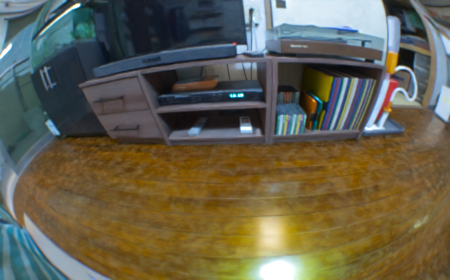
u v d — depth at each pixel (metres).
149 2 0.478
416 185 0.367
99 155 0.740
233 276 0.247
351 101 0.594
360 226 0.319
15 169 0.468
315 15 0.668
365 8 0.548
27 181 0.476
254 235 0.365
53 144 0.877
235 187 0.535
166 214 0.441
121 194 0.511
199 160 0.678
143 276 0.219
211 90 0.656
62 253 0.151
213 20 0.556
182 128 0.830
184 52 0.495
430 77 0.770
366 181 0.470
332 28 0.414
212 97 0.637
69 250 0.204
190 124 0.863
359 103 0.599
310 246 0.305
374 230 0.286
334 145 0.684
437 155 0.444
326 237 0.320
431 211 0.195
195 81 0.678
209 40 0.619
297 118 0.648
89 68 0.621
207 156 0.699
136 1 0.464
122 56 0.654
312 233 0.343
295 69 0.823
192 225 0.405
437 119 0.750
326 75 0.569
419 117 0.819
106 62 0.668
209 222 0.415
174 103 0.665
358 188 0.452
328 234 0.327
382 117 0.710
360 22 0.636
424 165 0.435
